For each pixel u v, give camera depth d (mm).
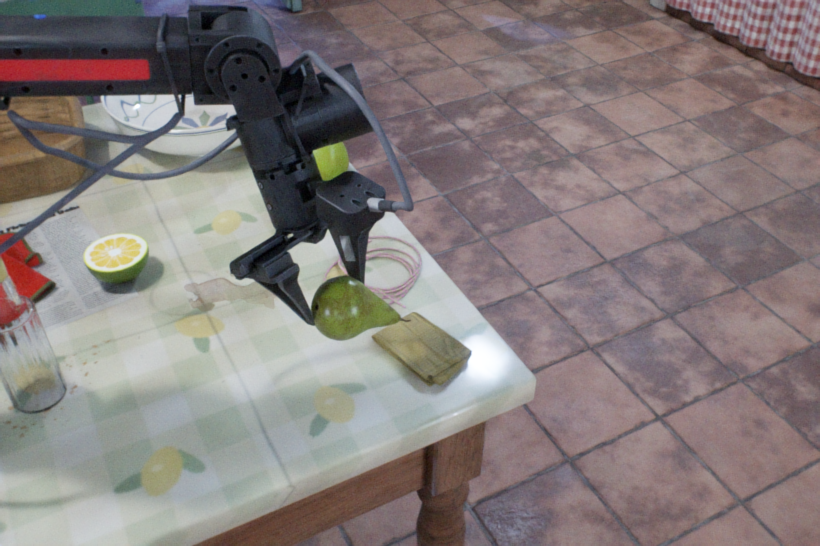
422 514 1058
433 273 1006
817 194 2508
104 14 1441
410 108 2910
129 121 1222
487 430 1789
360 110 683
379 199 657
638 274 2206
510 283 2174
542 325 2049
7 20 609
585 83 3069
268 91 645
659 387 1890
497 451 1746
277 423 822
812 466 1723
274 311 950
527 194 2497
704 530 1601
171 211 1103
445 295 974
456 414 836
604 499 1657
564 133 2782
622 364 1946
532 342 2002
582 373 1923
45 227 1073
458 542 1072
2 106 617
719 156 2674
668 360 1957
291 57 3225
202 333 921
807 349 1995
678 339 2013
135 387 858
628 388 1892
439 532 1049
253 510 765
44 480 767
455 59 3221
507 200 2471
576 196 2491
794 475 1707
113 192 1137
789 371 1933
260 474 774
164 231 1068
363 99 627
